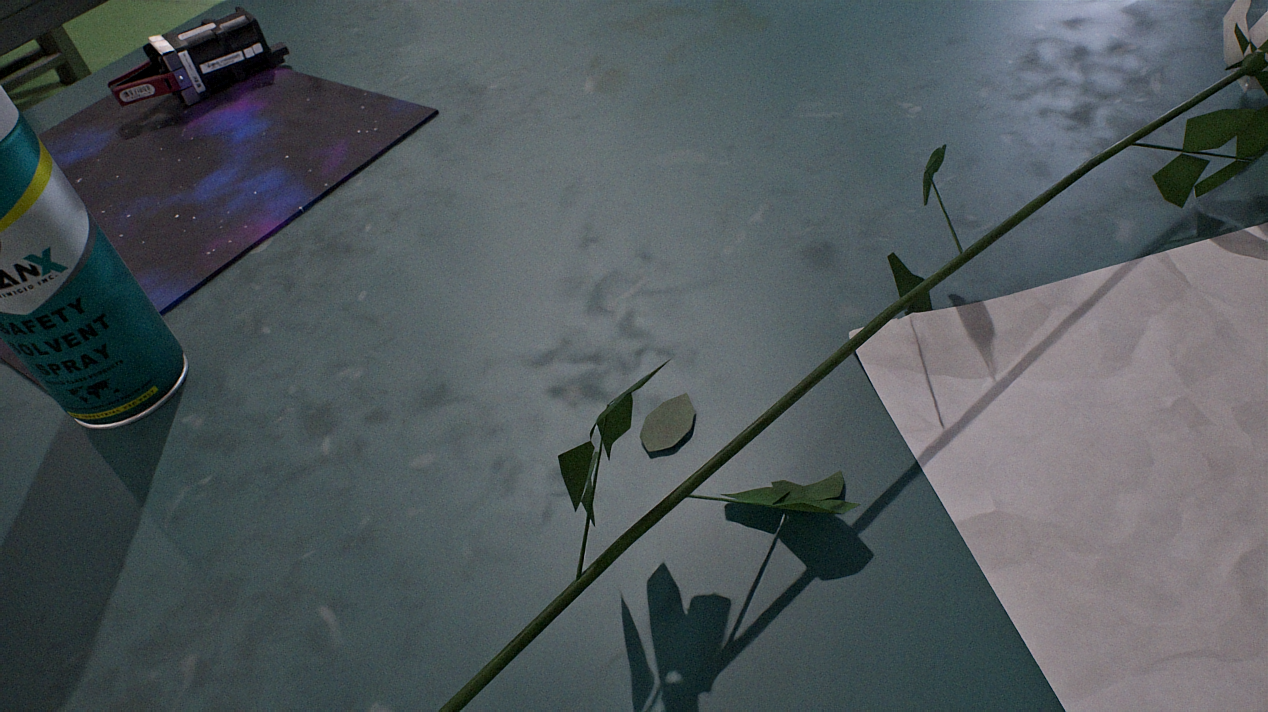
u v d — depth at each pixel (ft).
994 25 1.974
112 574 1.318
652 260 1.610
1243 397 1.212
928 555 1.130
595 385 1.422
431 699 1.104
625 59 2.135
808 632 1.086
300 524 1.325
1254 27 1.572
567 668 1.103
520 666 1.115
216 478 1.416
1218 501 1.115
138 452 1.484
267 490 1.381
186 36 2.280
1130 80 1.753
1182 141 1.602
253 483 1.396
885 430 1.272
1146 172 1.560
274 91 2.295
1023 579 1.086
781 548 1.170
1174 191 1.465
